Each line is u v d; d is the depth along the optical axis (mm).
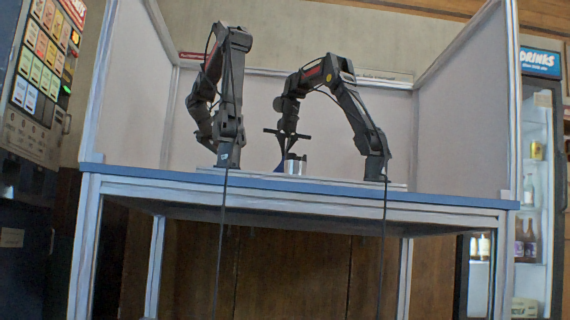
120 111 1581
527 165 2763
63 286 2171
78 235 1235
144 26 1756
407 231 2196
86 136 1270
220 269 2341
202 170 1287
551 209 2582
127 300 2279
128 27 1564
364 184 1303
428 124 2194
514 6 1406
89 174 1264
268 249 2376
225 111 1328
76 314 1210
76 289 1211
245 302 2324
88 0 3099
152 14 1808
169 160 2289
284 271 2365
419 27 3254
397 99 2400
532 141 2713
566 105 3212
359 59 3177
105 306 2787
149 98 1952
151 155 2081
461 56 1843
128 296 2282
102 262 2829
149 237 2339
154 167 2158
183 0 3150
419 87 2347
